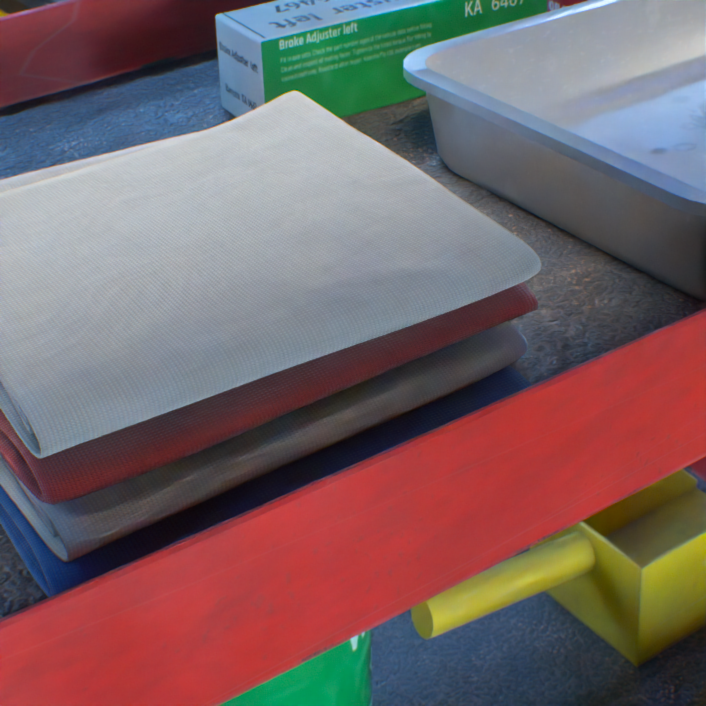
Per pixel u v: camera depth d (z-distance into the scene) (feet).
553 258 1.776
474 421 1.226
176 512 1.262
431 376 1.406
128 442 1.237
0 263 1.433
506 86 2.097
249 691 2.302
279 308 1.313
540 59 2.123
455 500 1.242
